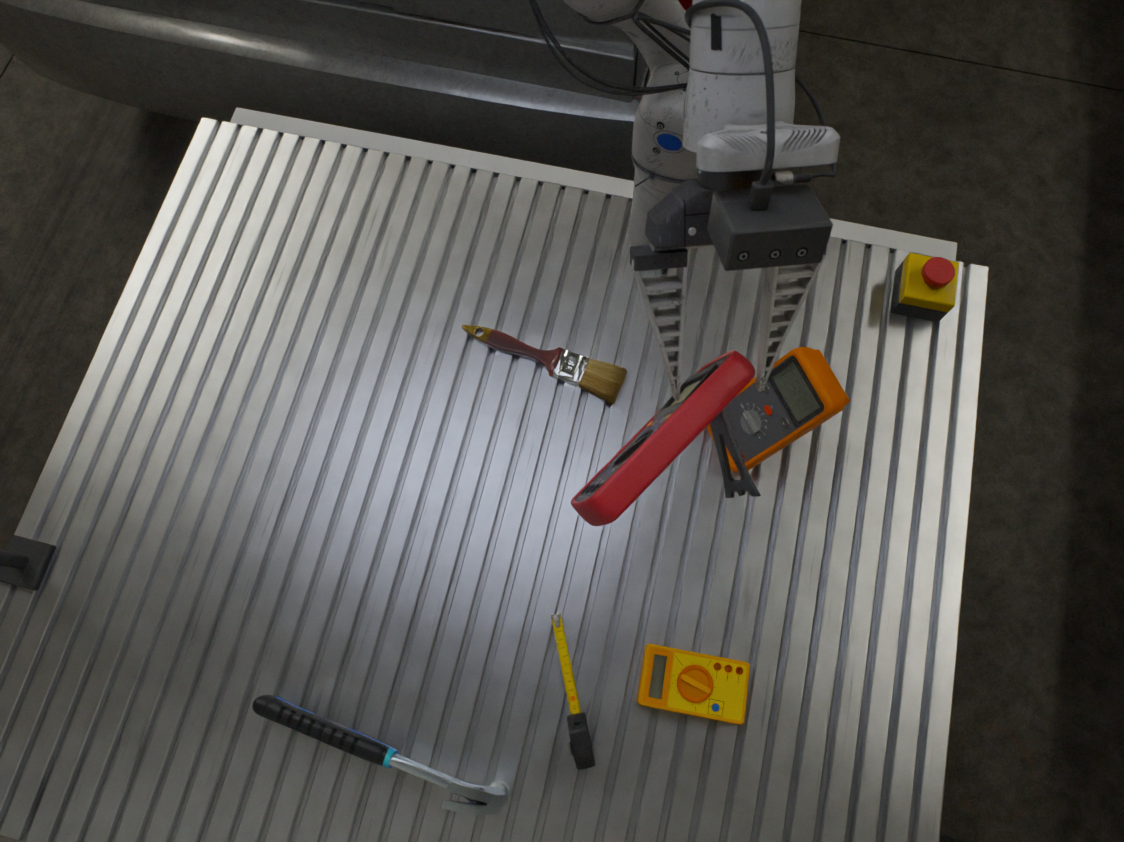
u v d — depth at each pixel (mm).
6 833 933
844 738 939
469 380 1097
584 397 1097
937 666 961
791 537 1016
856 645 972
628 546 1031
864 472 1052
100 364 1121
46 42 1634
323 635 1002
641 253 588
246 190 1205
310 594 1023
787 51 505
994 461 1807
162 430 1087
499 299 1134
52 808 940
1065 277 1947
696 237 575
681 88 840
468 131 1538
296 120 1247
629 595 999
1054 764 1605
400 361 1109
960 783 1600
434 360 1108
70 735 966
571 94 1439
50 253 2054
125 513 1062
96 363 1122
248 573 1022
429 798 932
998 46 2172
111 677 990
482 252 1159
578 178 1198
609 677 969
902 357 1089
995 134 2083
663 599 996
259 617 1004
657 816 919
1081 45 2166
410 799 933
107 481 1067
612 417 1074
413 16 1369
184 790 945
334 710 967
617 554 1016
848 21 2213
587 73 801
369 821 926
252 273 1160
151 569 1028
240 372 1111
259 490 1056
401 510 1042
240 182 1224
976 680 1661
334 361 1117
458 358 1108
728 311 1119
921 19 2209
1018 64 2151
